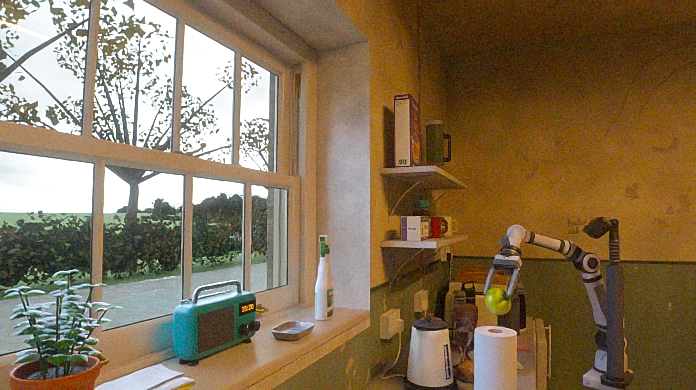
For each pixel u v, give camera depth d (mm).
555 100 2589
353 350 1280
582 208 2494
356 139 1475
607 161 2447
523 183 2649
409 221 1512
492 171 2736
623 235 2390
